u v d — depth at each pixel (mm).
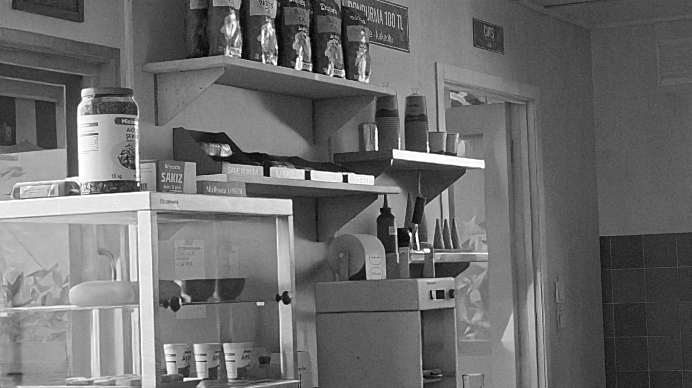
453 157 5534
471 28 6298
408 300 4697
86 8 4134
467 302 9357
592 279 7351
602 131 7473
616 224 7430
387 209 5292
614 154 7444
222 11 4294
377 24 5577
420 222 4996
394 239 5284
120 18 4261
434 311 4928
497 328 6828
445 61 6065
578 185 7258
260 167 4413
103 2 4199
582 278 7236
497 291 6832
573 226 7172
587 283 7290
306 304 5042
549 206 6928
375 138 5252
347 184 4781
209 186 3838
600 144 7476
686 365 7263
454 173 5739
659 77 7343
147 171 3672
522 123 6835
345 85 4807
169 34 4459
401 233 5363
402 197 5680
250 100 4816
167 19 4454
